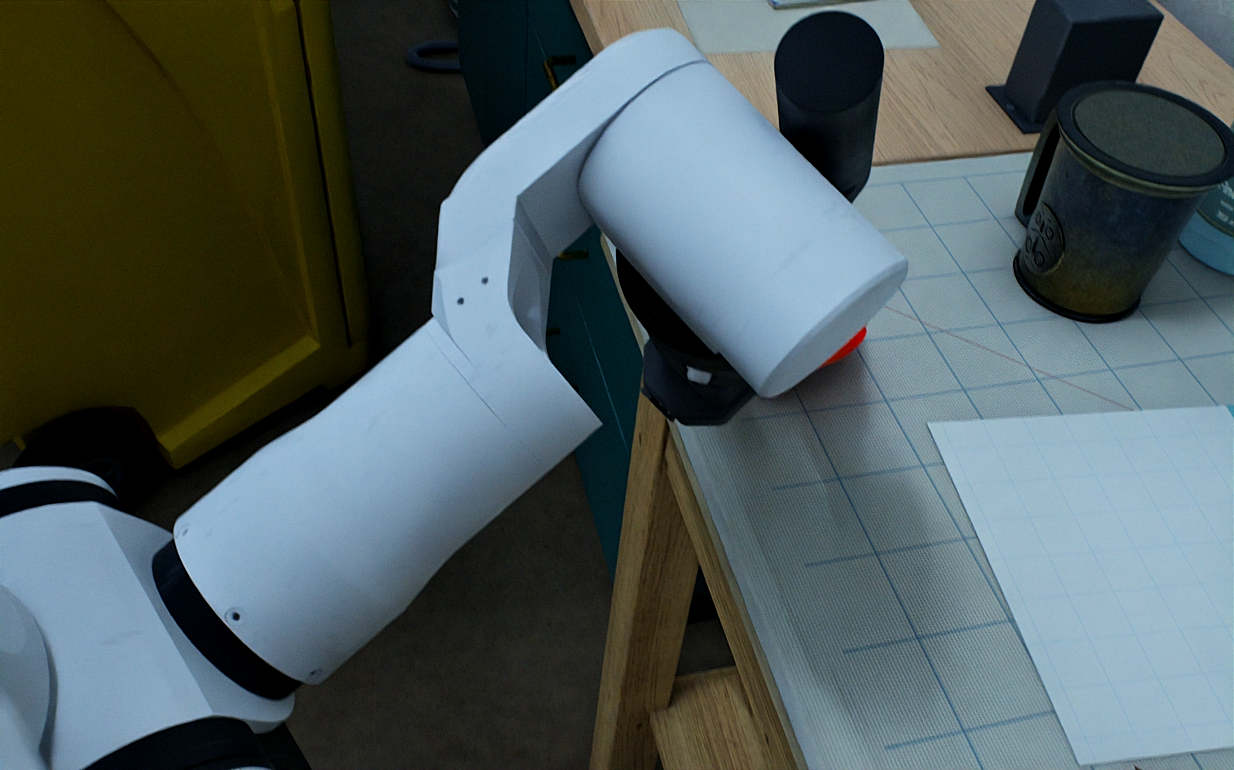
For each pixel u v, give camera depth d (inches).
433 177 89.85
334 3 107.51
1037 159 30.59
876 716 20.79
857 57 14.00
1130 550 23.90
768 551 23.18
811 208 13.93
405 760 56.31
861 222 14.20
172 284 60.10
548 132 14.43
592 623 62.55
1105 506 24.69
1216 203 30.01
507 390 13.87
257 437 69.92
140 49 51.31
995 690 21.37
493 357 13.89
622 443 53.52
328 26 56.77
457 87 99.16
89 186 53.23
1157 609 22.89
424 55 102.36
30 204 51.47
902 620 22.29
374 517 13.77
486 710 58.49
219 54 53.68
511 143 14.48
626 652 43.53
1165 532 24.31
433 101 97.33
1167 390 27.48
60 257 54.16
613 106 14.39
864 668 21.47
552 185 14.78
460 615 62.26
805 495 24.29
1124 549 23.90
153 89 52.92
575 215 16.07
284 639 13.73
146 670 12.71
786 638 21.87
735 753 46.58
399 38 104.05
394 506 13.82
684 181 14.10
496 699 58.96
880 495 24.46
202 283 61.58
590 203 15.25
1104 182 26.19
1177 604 23.02
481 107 85.44
